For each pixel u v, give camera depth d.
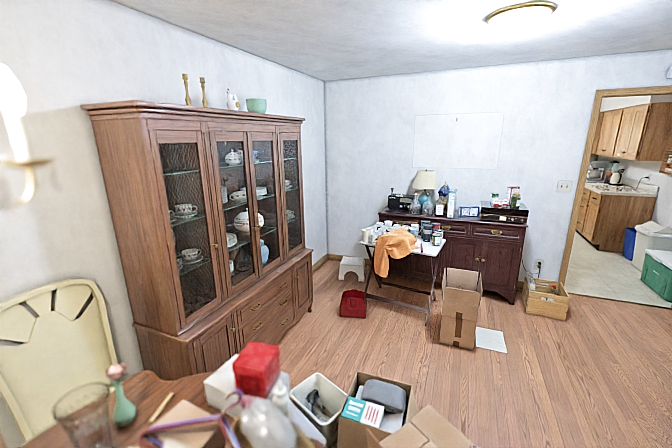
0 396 1.321
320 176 4.051
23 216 1.336
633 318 2.962
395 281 3.788
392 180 3.855
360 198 4.086
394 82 3.560
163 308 1.679
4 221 1.282
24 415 1.342
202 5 1.639
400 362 2.427
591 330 2.790
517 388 2.162
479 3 1.662
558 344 2.610
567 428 1.863
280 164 2.463
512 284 3.180
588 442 1.776
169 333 1.716
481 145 3.366
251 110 2.368
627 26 2.051
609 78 2.819
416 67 3.180
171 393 1.212
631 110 4.505
